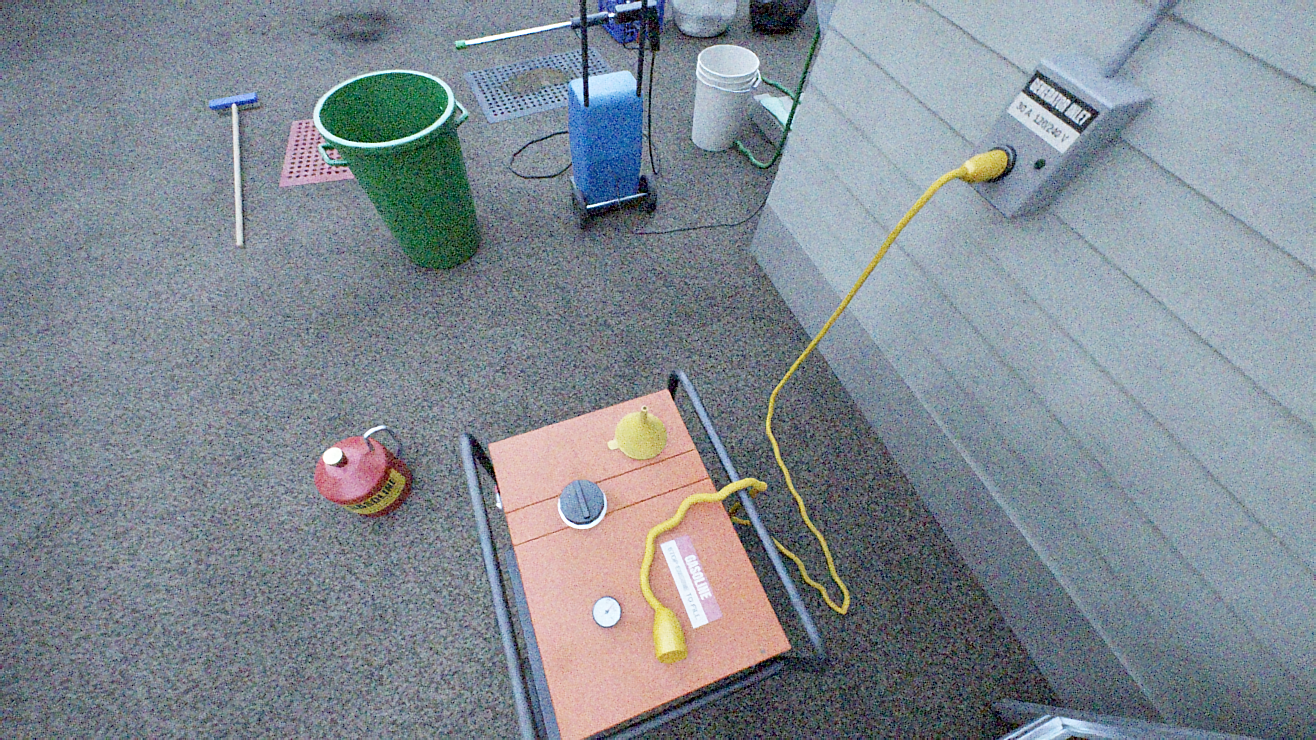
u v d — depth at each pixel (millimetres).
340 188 2196
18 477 1499
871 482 1523
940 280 1198
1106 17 767
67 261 1953
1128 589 1001
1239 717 880
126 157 2290
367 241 2029
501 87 2605
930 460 1414
